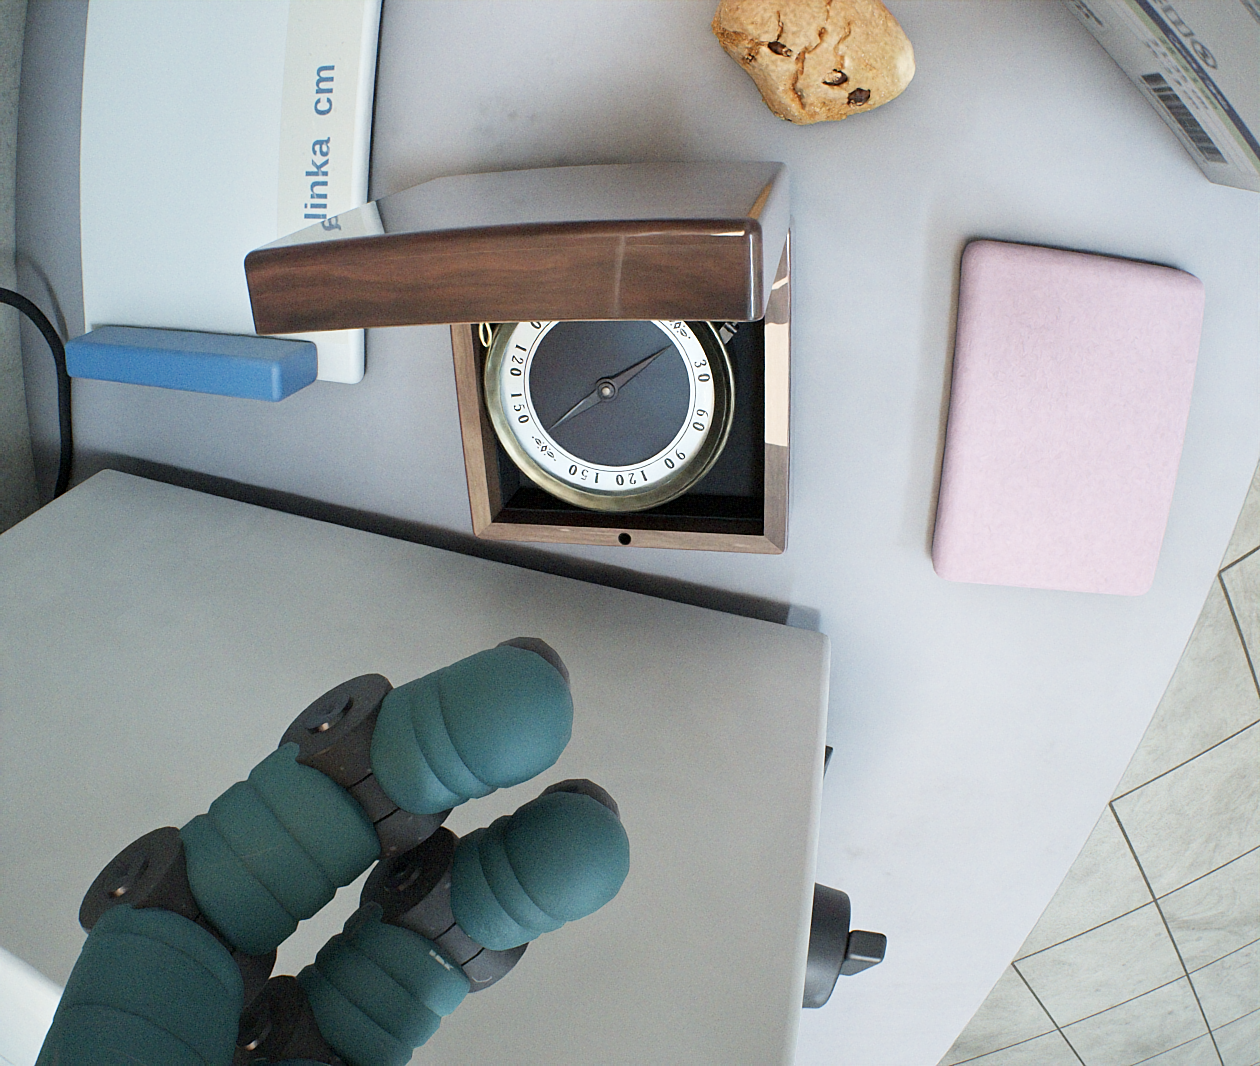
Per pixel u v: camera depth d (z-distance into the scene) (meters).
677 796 0.217
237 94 0.255
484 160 0.265
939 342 0.262
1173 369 0.233
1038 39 0.214
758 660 0.276
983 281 0.237
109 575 0.262
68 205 0.298
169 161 0.270
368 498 0.328
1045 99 0.222
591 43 0.243
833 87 0.212
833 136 0.242
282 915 0.065
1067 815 0.328
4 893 0.145
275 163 0.264
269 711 0.221
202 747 0.203
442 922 0.072
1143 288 0.226
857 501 0.290
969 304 0.242
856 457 0.284
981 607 0.297
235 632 0.248
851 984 0.395
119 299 0.298
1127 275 0.226
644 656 0.270
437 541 0.330
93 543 0.277
